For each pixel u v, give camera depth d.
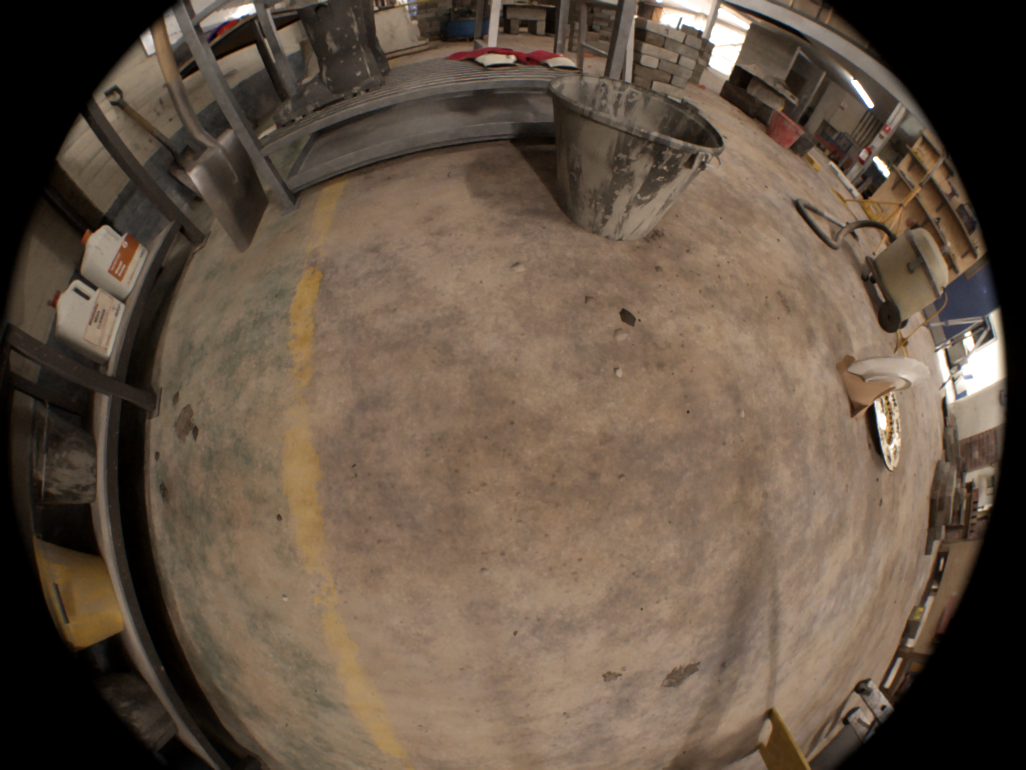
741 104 1.050
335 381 0.423
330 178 0.591
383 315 0.454
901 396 0.403
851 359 0.375
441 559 0.353
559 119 0.318
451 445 0.397
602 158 0.323
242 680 0.233
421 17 1.212
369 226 0.518
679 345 0.439
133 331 0.318
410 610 0.329
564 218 0.515
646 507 0.369
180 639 0.224
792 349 0.442
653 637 0.307
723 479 0.375
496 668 0.302
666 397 0.414
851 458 0.363
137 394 0.335
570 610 0.330
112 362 0.267
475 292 0.464
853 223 0.502
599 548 0.355
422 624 0.323
